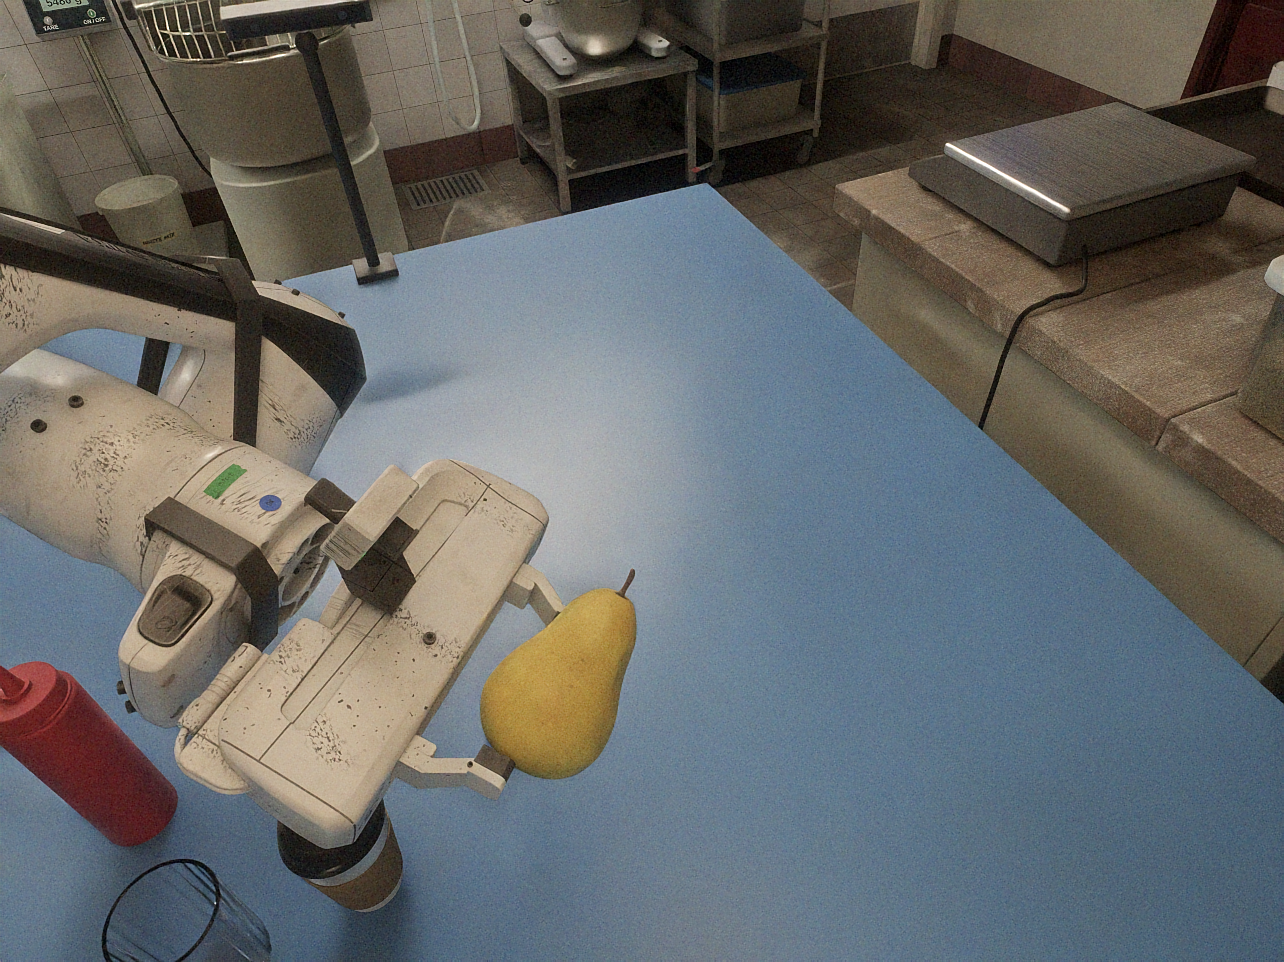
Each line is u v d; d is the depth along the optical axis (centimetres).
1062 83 372.0
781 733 64.9
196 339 41.9
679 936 54.8
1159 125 110.7
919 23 422.4
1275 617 80.6
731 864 57.9
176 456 38.7
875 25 416.2
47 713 51.3
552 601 43.7
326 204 262.2
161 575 35.7
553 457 90.1
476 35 339.5
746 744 64.4
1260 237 105.5
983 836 58.3
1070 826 58.4
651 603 74.9
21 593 80.3
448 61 341.7
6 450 37.4
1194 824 57.9
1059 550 76.5
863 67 428.6
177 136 321.4
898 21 419.7
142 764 59.5
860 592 74.4
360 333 110.5
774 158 360.6
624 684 69.0
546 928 55.6
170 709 36.4
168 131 319.2
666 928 55.2
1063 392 97.7
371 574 37.2
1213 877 55.3
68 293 35.1
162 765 66.0
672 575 77.1
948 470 85.0
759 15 307.5
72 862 60.7
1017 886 55.7
